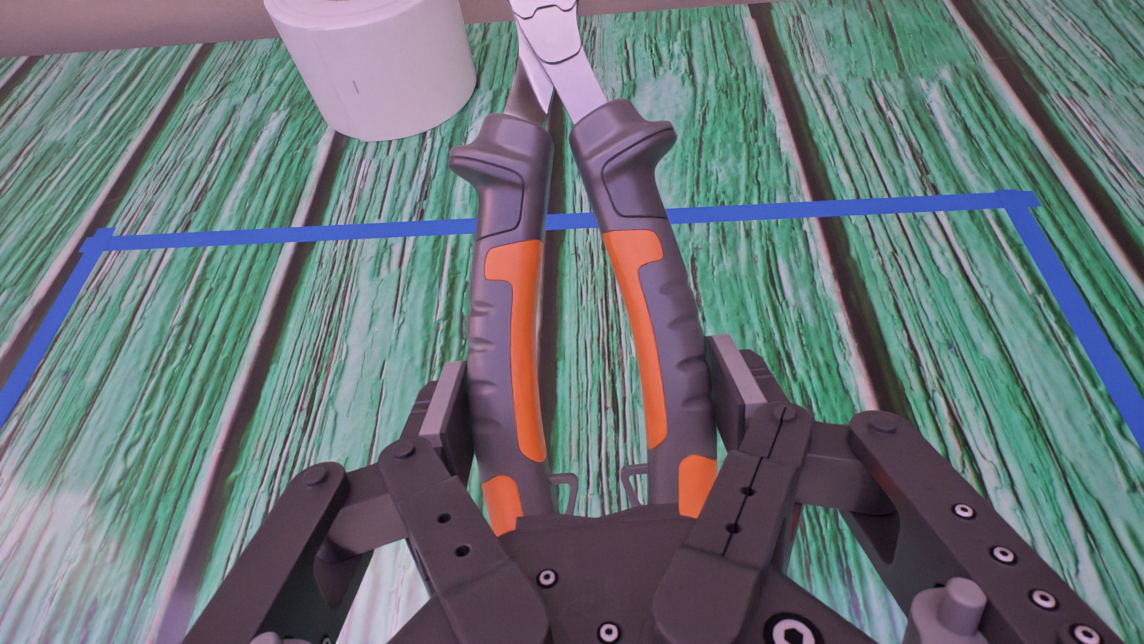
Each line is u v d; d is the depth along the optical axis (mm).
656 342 149
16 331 422
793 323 374
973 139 453
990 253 392
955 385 342
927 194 425
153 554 324
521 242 149
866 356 357
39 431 373
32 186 513
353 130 505
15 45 704
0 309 435
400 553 313
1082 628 74
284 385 378
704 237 419
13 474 358
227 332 406
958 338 358
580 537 101
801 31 551
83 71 613
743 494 100
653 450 152
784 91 504
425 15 442
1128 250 384
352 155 502
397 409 362
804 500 124
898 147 455
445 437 134
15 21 680
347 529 123
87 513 340
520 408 150
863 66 514
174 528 331
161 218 476
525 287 150
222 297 424
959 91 486
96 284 441
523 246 149
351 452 348
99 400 383
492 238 150
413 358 382
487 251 150
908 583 102
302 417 364
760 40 548
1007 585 82
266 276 432
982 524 92
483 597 82
